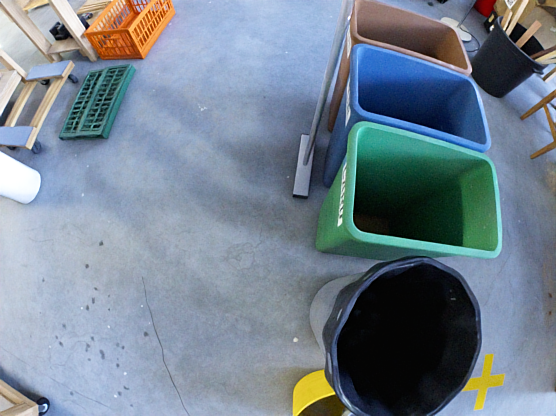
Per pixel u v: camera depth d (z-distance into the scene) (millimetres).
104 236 1002
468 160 528
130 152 1104
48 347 858
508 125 1202
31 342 855
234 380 870
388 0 1465
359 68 654
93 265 968
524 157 1148
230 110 1160
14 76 1105
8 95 1107
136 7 1316
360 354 762
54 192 1051
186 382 861
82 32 1077
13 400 638
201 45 1283
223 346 905
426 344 586
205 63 1243
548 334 882
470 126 585
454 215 632
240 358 894
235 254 996
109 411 802
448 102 675
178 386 855
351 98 530
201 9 1384
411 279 565
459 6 1535
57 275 949
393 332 750
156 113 1159
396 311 767
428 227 760
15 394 654
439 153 536
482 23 1493
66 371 836
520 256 996
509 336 894
